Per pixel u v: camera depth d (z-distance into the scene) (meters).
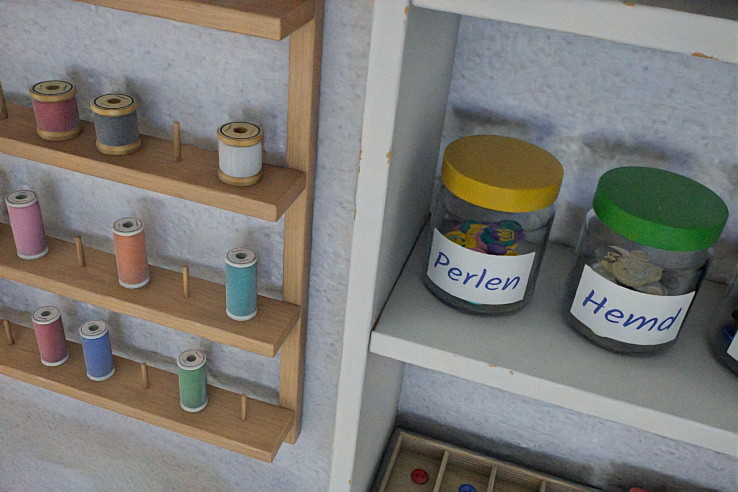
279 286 0.609
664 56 0.420
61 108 0.510
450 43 0.428
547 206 0.392
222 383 0.698
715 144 0.437
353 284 0.388
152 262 0.642
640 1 0.280
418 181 0.439
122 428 0.791
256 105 0.524
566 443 0.599
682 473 0.577
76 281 0.584
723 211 0.377
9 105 0.563
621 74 0.433
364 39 0.472
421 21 0.334
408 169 0.396
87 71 0.556
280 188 0.492
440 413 0.627
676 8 0.276
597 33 0.285
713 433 0.367
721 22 0.270
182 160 0.513
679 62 0.419
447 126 0.486
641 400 0.378
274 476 0.749
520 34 0.439
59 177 0.624
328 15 0.471
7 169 0.639
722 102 0.423
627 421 0.381
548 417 0.591
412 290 0.441
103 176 0.506
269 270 0.603
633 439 0.575
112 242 0.645
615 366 0.399
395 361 0.542
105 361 0.654
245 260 0.536
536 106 0.459
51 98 0.502
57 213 0.648
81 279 0.587
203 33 0.507
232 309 0.557
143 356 0.715
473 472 0.608
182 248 0.622
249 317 0.563
